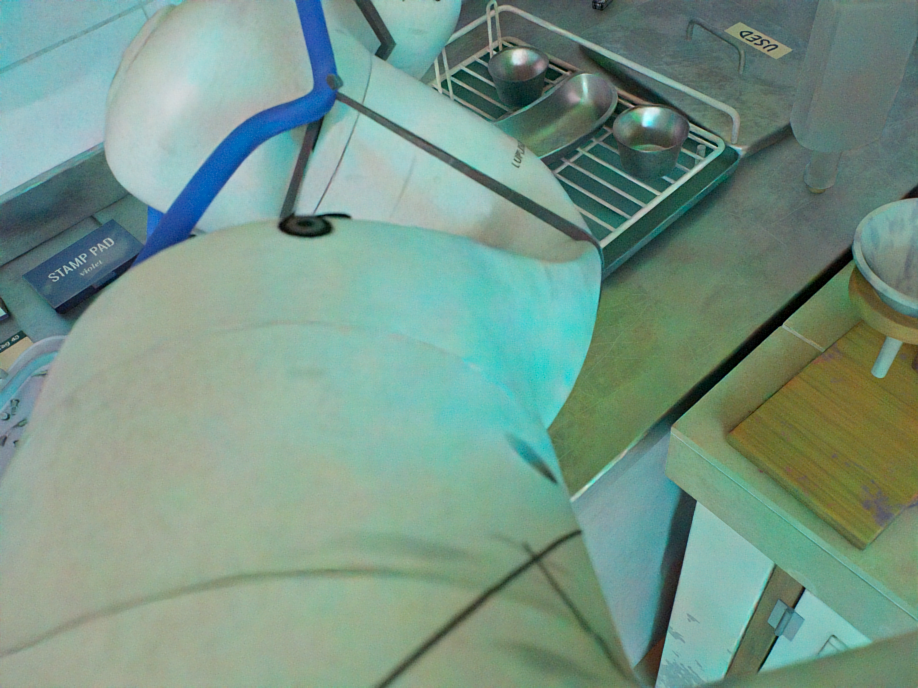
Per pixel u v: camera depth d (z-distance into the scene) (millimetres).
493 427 101
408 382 98
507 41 888
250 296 108
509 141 271
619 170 736
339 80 220
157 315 108
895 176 743
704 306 674
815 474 536
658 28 901
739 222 728
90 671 63
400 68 290
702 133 757
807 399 571
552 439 612
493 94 879
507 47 881
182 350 99
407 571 73
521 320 156
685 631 975
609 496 709
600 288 230
